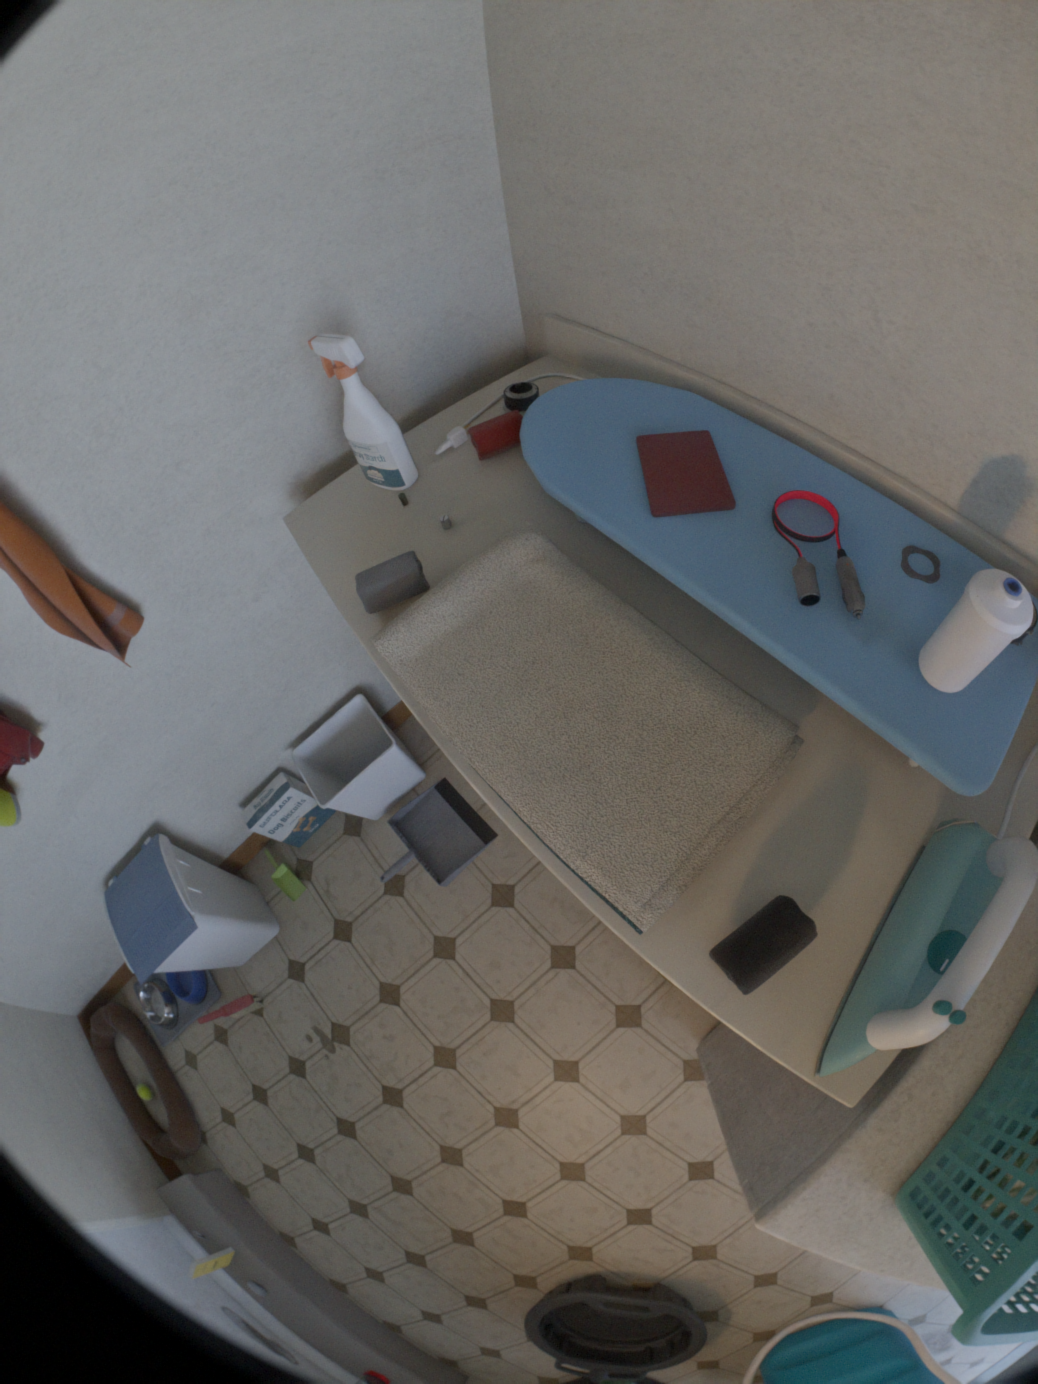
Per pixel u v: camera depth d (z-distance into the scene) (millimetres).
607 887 417
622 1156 796
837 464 686
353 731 1266
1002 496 544
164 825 864
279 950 1041
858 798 495
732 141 458
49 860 539
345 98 427
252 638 907
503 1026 1004
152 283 402
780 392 697
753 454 666
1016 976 363
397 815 1288
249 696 966
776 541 578
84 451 440
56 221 201
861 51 283
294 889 1156
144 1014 770
